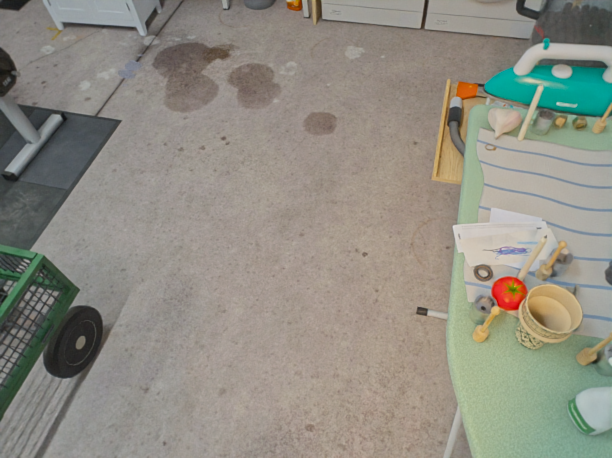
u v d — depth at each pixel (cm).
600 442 67.3
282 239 195.8
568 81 103.9
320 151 224.0
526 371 73.5
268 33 282.6
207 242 196.8
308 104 243.9
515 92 108.6
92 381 165.1
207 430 153.8
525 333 72.2
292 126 234.9
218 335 172.6
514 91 108.5
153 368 166.7
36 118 247.0
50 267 140.1
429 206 201.9
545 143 100.9
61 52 281.4
